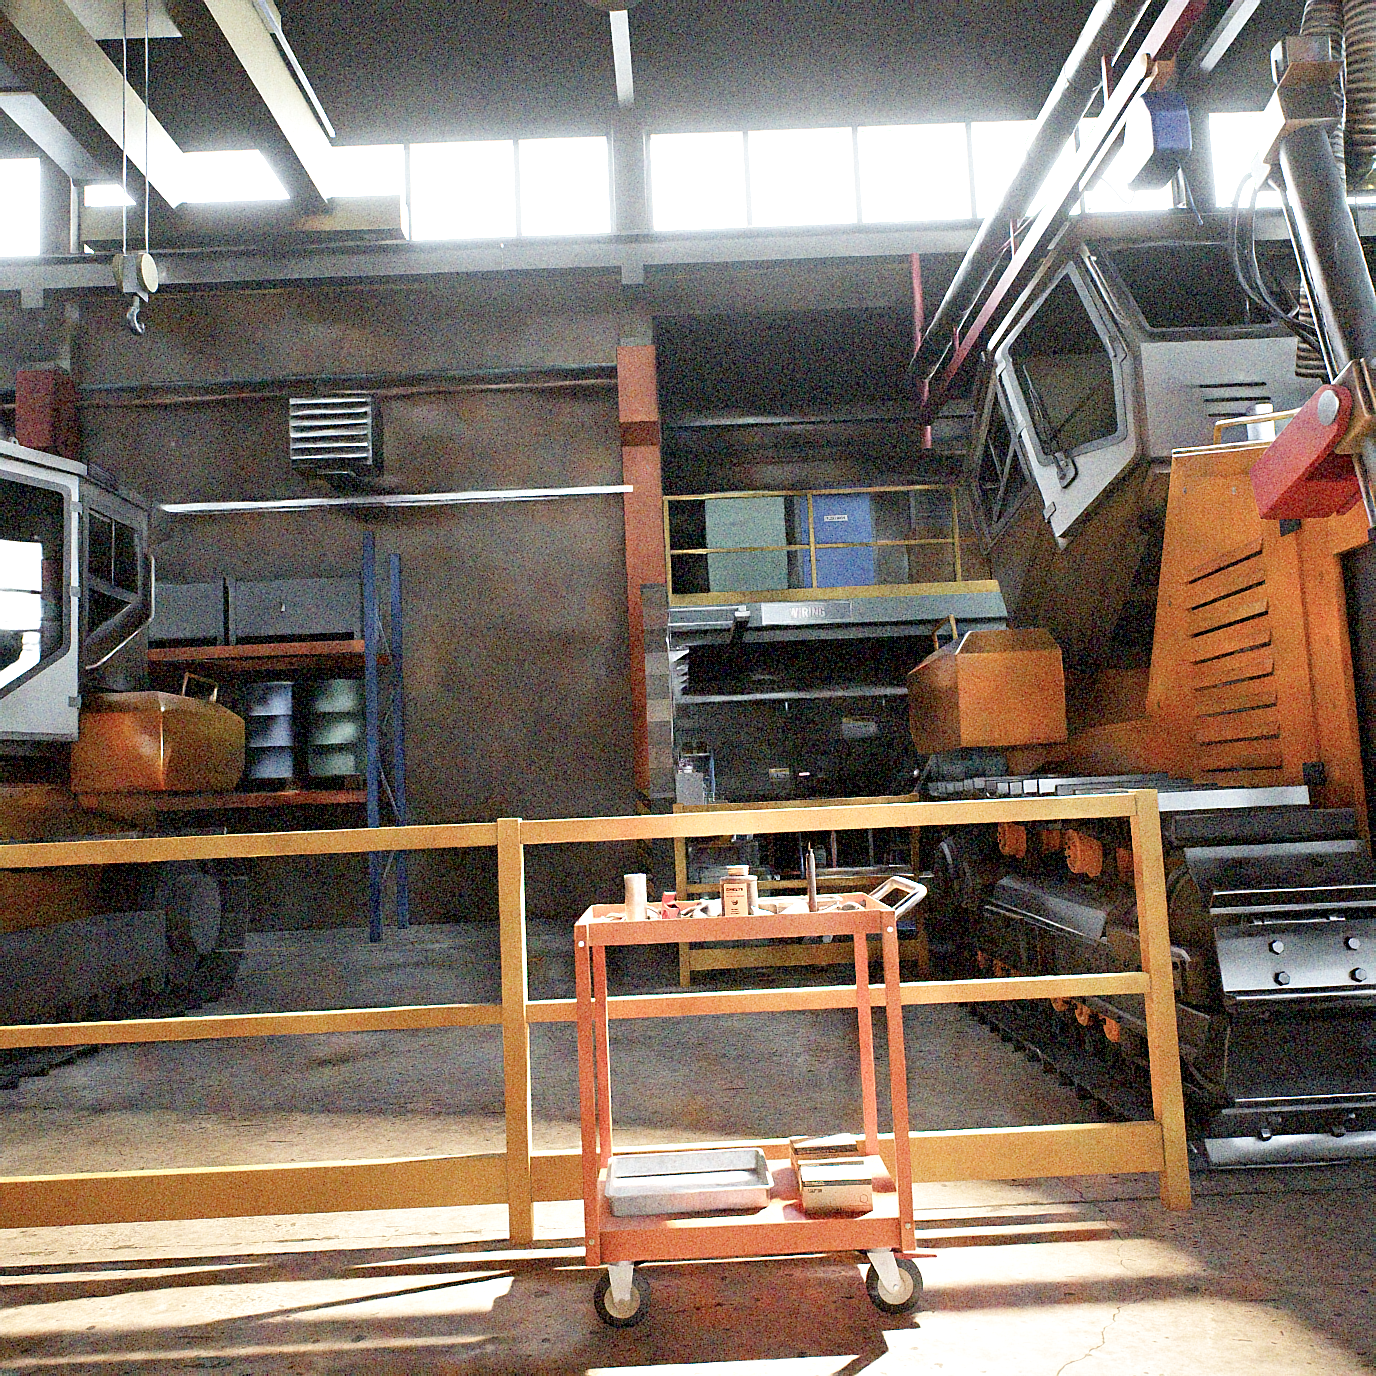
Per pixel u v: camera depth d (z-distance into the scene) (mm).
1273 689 3826
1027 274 8370
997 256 9143
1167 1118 3119
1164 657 4676
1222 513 4127
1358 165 4345
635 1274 2564
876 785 15100
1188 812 3457
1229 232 3603
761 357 13792
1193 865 3197
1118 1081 4139
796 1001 3147
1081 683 6805
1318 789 3581
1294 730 3706
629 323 12285
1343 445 2874
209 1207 3083
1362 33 4170
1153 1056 3159
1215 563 4181
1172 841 3291
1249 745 4005
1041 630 6046
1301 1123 3132
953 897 6230
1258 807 3466
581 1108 2531
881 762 15129
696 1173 2880
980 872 5827
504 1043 3122
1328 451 2913
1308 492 3118
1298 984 3020
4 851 3167
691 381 14480
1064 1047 4706
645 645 10209
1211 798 3506
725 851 12100
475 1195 3092
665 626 10227
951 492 12079
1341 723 3429
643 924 2594
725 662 13781
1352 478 3071
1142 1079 3948
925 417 11554
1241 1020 3310
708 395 15012
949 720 6024
